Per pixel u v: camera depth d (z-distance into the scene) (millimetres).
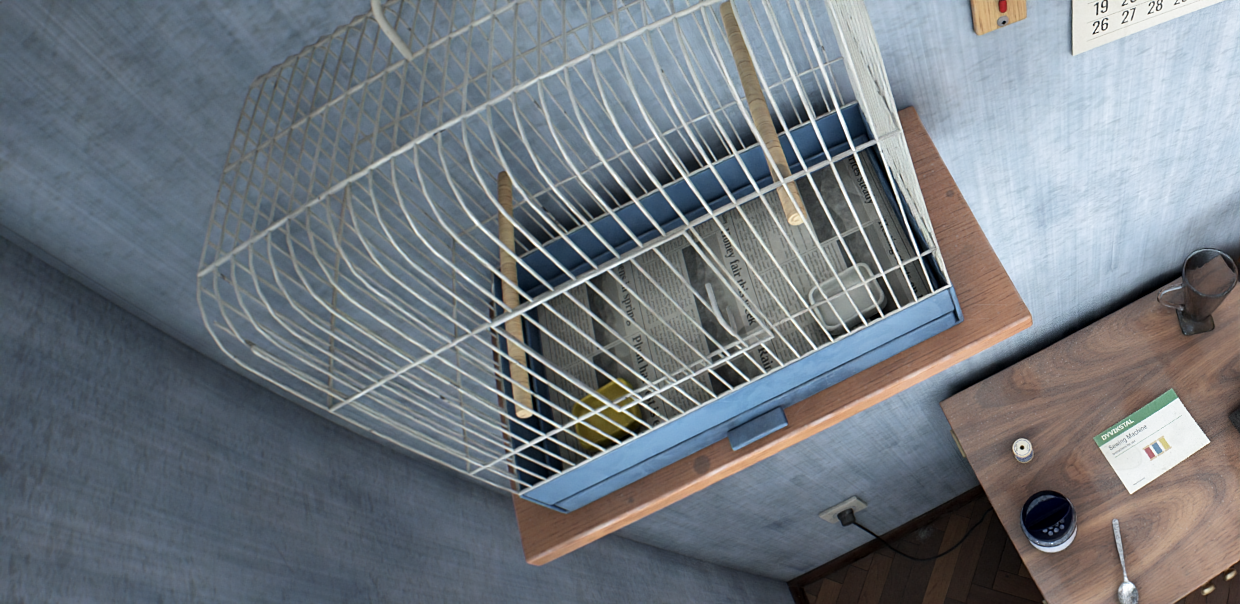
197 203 253
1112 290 1194
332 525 380
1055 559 973
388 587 413
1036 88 697
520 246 465
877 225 537
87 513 167
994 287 525
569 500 385
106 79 175
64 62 152
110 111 184
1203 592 1146
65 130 166
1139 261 1163
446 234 411
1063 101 737
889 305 502
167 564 210
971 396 1100
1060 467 1049
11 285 153
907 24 547
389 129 333
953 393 1162
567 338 461
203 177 249
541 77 226
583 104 422
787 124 551
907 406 1102
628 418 431
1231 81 890
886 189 552
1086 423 1090
